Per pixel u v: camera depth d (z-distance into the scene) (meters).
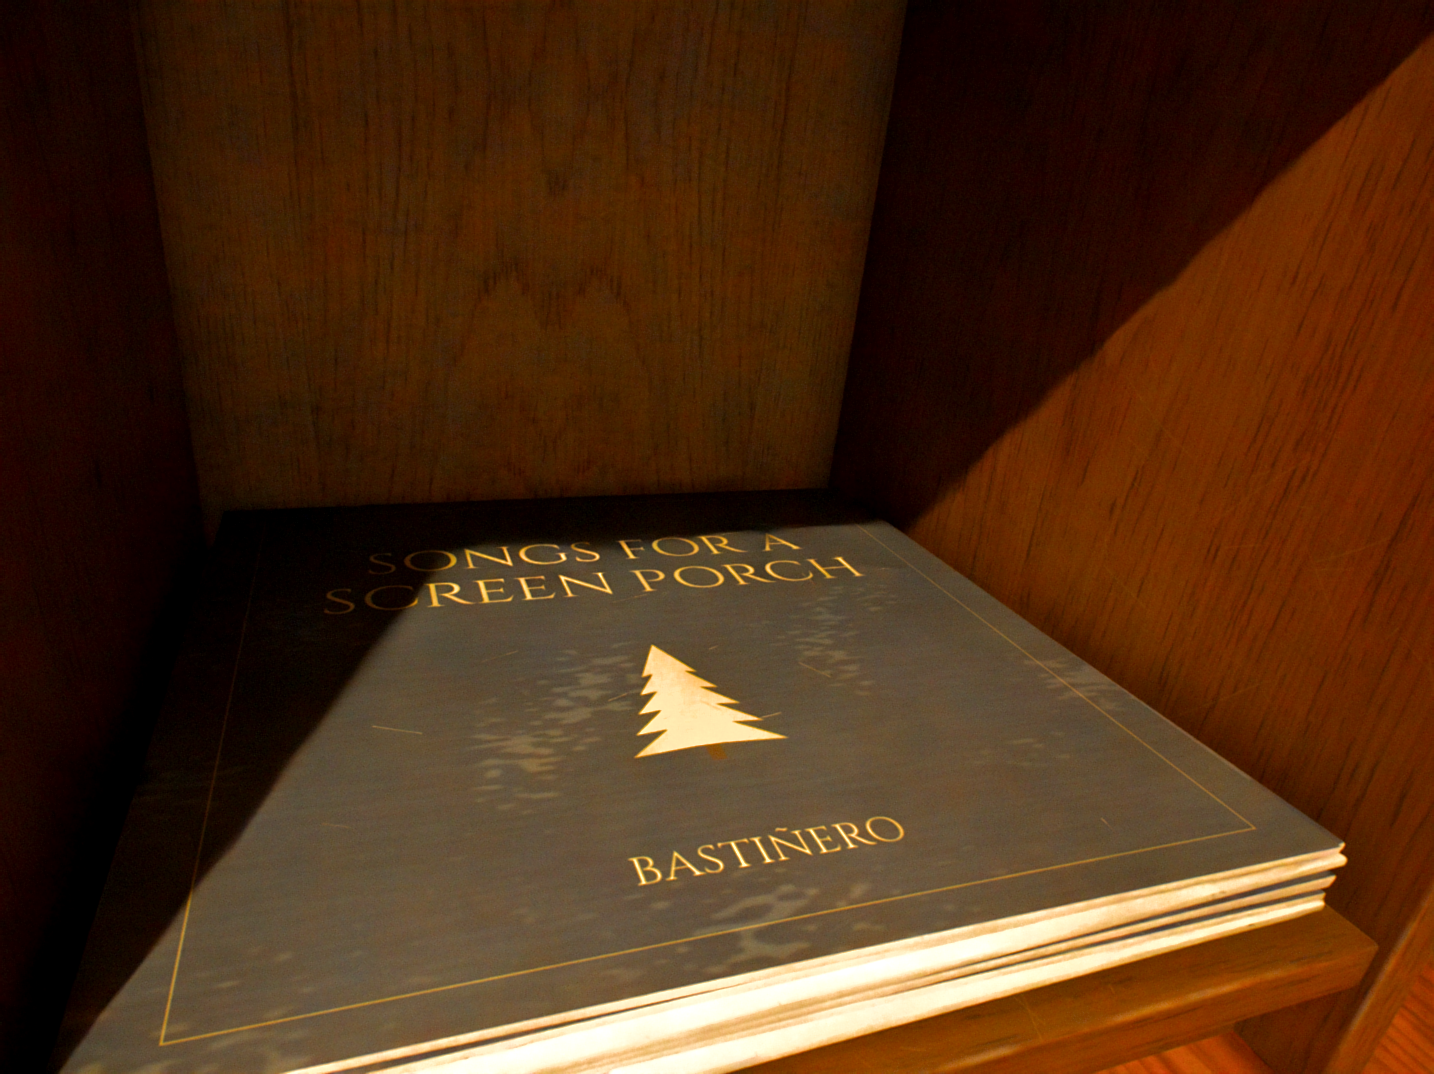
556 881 0.230
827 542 0.454
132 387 0.331
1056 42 0.375
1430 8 0.248
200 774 0.257
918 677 0.337
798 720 0.305
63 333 0.253
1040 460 0.399
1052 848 0.255
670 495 0.500
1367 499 0.272
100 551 0.274
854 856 0.246
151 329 0.371
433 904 0.220
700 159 0.468
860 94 0.480
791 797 0.267
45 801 0.214
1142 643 0.354
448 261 0.450
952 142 0.441
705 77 0.452
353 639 0.332
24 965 0.194
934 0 0.447
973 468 0.442
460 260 0.452
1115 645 0.366
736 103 0.462
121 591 0.295
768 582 0.404
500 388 0.485
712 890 0.231
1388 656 0.269
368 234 0.434
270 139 0.405
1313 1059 0.299
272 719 0.283
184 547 0.409
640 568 0.408
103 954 0.200
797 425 0.552
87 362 0.275
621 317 0.490
